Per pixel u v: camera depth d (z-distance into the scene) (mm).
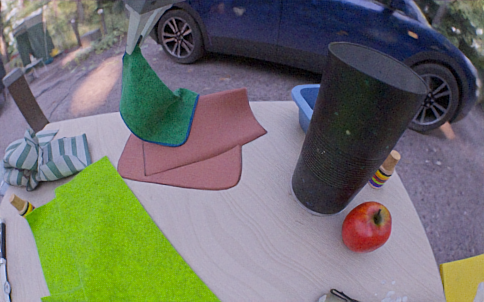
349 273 189
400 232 217
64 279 152
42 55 3630
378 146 142
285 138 353
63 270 161
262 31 1574
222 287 185
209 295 176
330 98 151
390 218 180
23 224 188
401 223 227
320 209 236
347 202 222
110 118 397
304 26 1378
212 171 298
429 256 179
